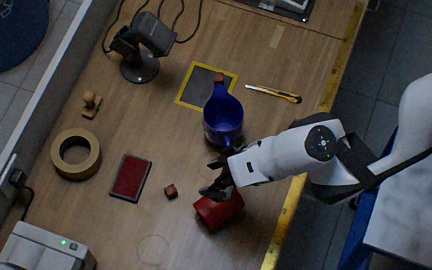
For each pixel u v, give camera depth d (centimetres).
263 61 182.9
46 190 169.3
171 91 179.7
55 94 170.6
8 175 157.6
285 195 168.1
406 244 181.0
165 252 162.9
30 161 169.5
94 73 182.0
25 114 160.8
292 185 169.1
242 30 186.7
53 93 169.2
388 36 292.5
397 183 187.7
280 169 134.6
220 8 189.6
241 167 136.6
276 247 163.0
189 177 170.2
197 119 176.4
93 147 168.4
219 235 164.4
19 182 158.4
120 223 165.8
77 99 179.0
